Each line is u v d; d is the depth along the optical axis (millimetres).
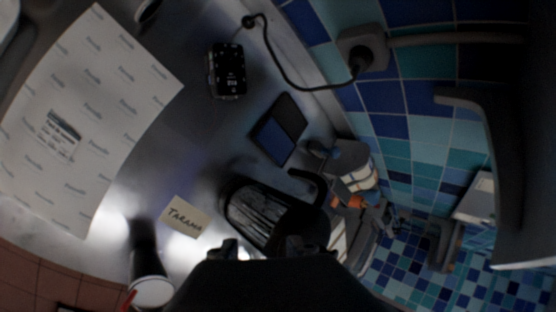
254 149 375
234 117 332
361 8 215
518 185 114
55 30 109
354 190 581
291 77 404
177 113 263
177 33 230
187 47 247
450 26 154
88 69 158
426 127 355
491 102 169
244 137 354
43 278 500
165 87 240
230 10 274
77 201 171
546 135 70
